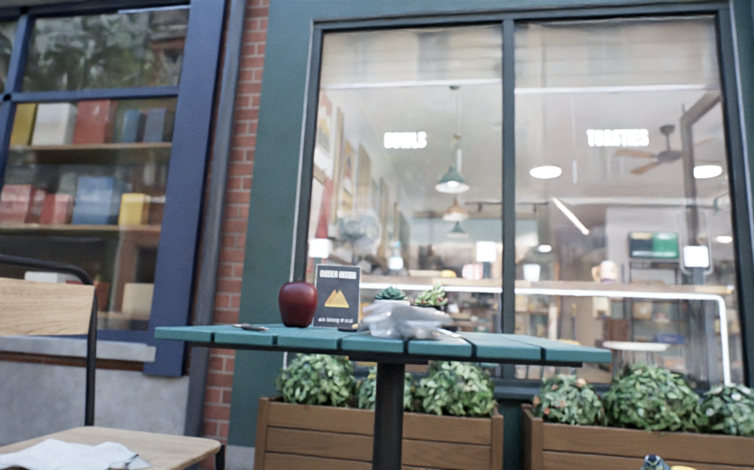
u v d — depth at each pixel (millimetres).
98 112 2974
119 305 3134
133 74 3441
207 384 2300
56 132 3000
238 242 2404
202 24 2620
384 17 2517
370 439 1788
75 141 2964
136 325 3089
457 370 1815
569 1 2345
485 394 1773
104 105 2976
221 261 2401
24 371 2445
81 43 3570
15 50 2981
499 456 1699
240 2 2538
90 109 2988
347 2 2546
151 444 1020
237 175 2471
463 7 2431
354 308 1064
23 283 1047
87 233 2969
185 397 2281
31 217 2977
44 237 3321
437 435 1752
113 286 3166
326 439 1814
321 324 1042
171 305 2354
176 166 2488
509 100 2326
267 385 2252
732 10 2212
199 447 1017
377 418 870
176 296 2359
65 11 2981
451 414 1808
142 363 2374
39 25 3669
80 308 1182
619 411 1769
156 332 648
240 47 2517
